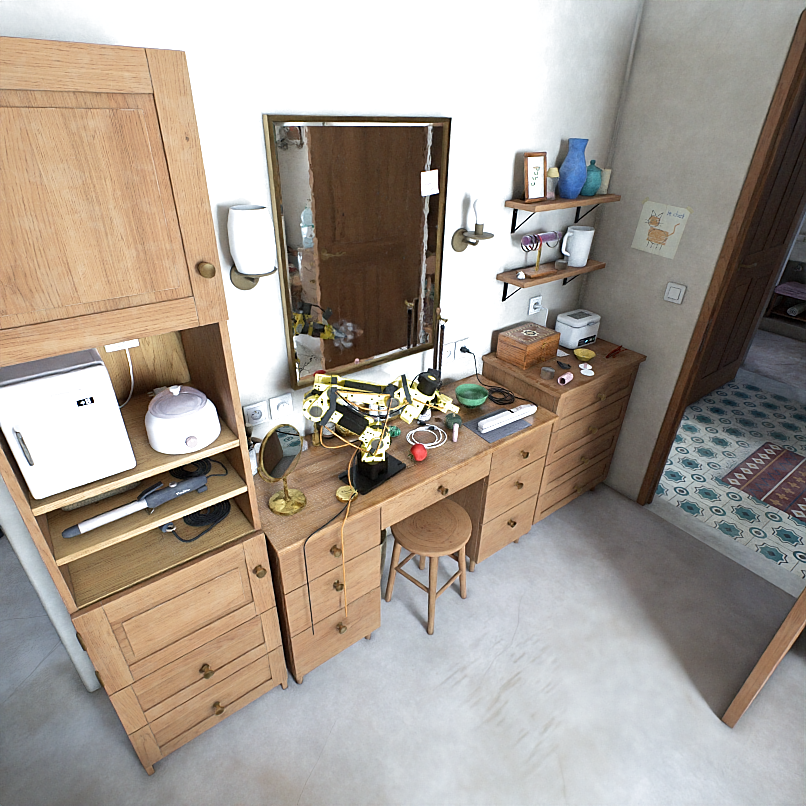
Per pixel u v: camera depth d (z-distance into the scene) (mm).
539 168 1964
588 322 2385
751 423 3485
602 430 2464
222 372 1202
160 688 1435
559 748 1678
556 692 1840
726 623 2105
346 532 1580
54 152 802
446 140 1706
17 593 2161
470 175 1866
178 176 919
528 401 2164
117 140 845
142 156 875
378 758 1641
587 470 2557
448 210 1872
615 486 2831
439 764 1630
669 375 2391
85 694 1799
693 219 2109
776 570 2357
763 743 1705
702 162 2022
